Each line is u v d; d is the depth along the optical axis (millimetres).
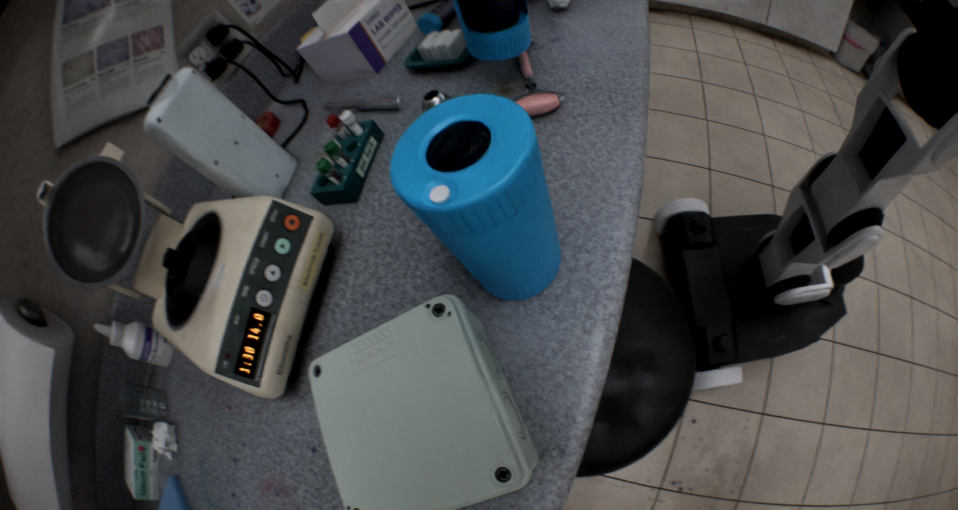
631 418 424
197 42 313
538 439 192
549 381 202
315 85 439
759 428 791
